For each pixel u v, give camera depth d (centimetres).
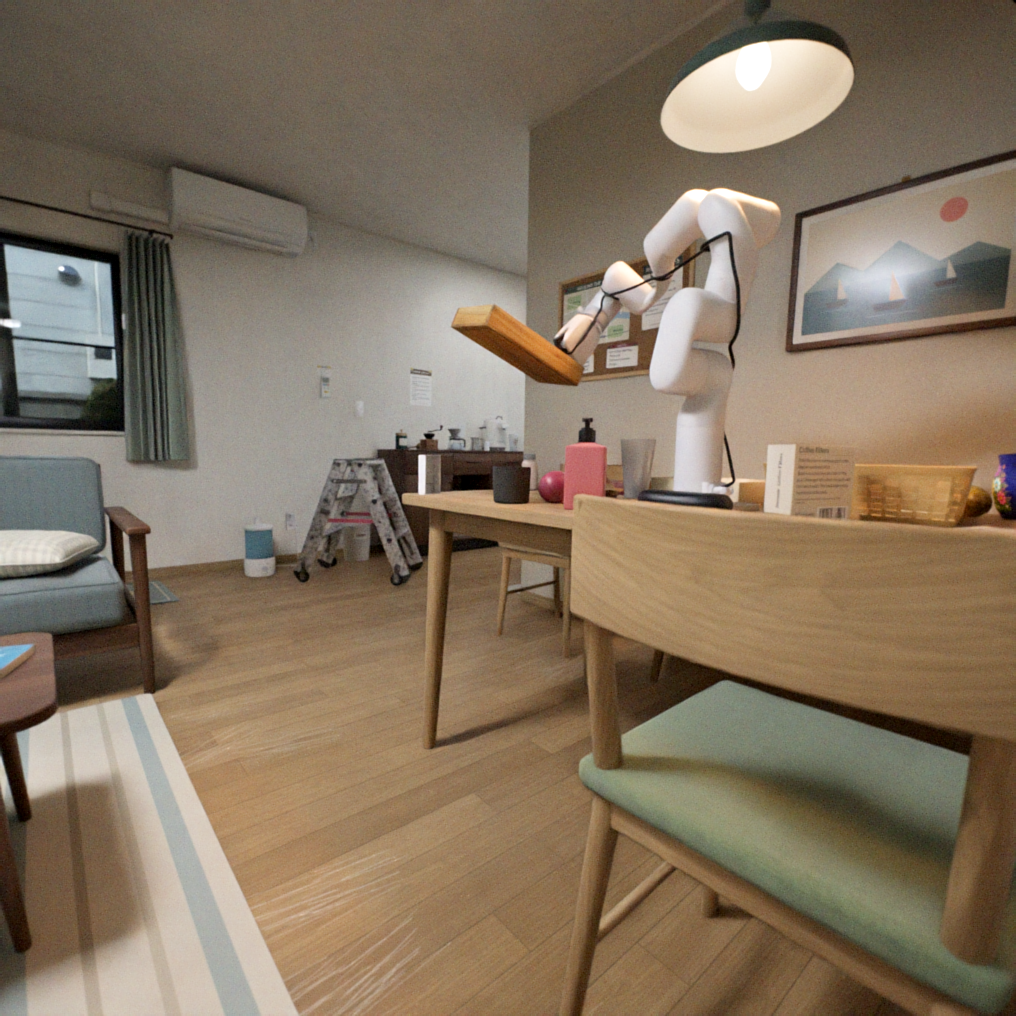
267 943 90.3
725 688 88.6
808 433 188.6
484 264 489.5
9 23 210.1
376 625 260.1
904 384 166.5
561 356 129.8
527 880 104.8
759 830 54.5
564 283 267.7
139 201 324.2
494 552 456.7
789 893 48.9
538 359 126.2
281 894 100.5
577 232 261.1
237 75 244.7
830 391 182.4
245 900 98.4
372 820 121.5
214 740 153.9
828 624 39.7
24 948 86.6
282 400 390.1
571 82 246.5
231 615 271.4
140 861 107.2
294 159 315.5
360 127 283.5
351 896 100.4
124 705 172.7
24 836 113.4
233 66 238.9
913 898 45.9
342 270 408.2
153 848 110.8
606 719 64.1
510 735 159.9
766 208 103.9
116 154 311.7
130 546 175.6
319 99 261.0
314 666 209.0
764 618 42.7
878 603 37.6
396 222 402.1
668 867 82.4
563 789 134.0
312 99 261.1
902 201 162.3
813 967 87.2
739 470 208.4
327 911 96.9
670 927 94.5
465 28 215.8
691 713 79.4
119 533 229.1
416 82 248.1
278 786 133.3
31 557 165.0
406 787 134.0
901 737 73.0
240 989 81.9
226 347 363.0
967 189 150.7
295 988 82.8
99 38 222.0
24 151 289.5
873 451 174.0
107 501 329.4
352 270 413.1
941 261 156.2
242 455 376.5
